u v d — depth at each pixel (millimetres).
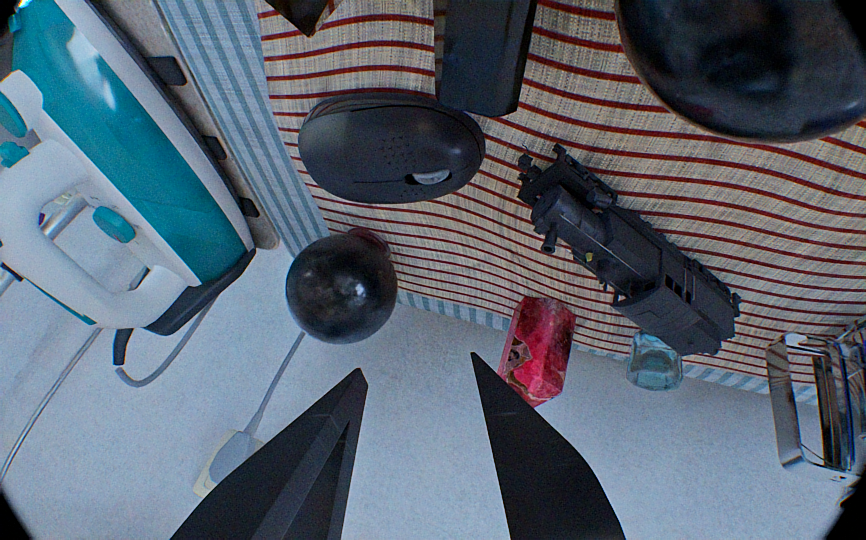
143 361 552
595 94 175
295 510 97
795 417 175
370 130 197
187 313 368
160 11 233
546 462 85
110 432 490
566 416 455
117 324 329
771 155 164
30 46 803
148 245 343
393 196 216
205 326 579
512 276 295
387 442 458
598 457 425
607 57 161
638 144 185
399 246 314
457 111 198
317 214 321
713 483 392
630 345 309
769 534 352
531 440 93
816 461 384
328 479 120
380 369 513
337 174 214
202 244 418
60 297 283
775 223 187
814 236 183
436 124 193
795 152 158
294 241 367
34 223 253
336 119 205
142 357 556
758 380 288
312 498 117
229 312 590
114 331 589
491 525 396
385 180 208
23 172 240
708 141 171
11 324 618
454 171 199
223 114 268
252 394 508
